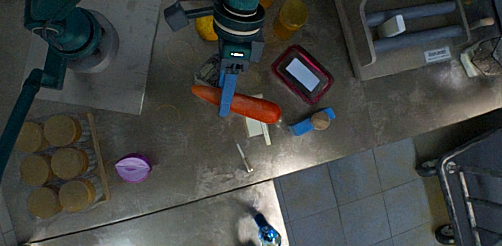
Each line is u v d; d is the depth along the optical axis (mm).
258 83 750
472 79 855
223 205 728
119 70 689
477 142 1507
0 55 654
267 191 746
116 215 688
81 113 657
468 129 1834
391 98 808
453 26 735
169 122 714
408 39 708
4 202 647
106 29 642
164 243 704
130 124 700
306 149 765
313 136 769
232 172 734
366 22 682
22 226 651
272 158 751
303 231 1641
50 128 571
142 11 701
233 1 340
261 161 746
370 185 1711
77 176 626
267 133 724
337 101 782
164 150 710
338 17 790
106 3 688
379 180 1721
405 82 816
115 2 691
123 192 693
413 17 725
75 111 681
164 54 717
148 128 706
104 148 689
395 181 1738
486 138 1519
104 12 687
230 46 365
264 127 723
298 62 712
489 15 877
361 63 733
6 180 649
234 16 410
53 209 567
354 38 734
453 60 846
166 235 705
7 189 648
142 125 704
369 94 797
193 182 719
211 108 731
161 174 708
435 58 773
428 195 1772
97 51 630
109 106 683
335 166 1681
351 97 789
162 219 705
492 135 1527
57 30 480
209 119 729
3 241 602
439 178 1488
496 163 1527
